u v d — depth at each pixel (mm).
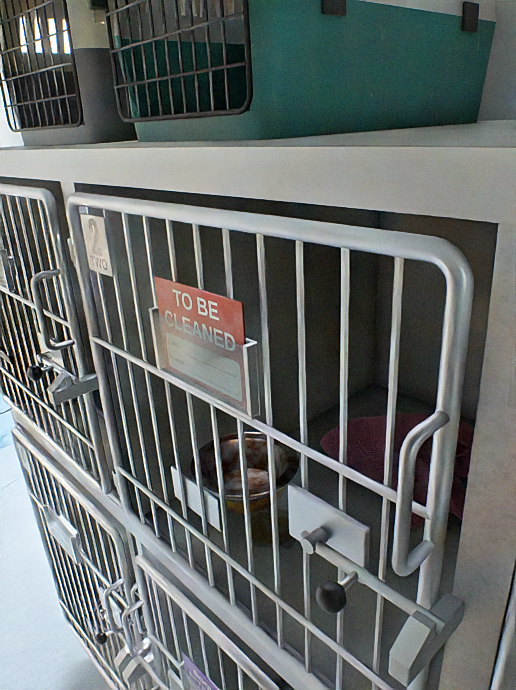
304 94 576
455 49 722
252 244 931
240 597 749
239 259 919
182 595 820
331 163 377
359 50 606
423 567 401
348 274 381
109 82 837
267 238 951
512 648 360
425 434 327
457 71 742
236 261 916
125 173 587
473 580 395
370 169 354
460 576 403
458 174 311
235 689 1283
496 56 915
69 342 798
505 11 882
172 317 517
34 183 1228
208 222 470
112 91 845
